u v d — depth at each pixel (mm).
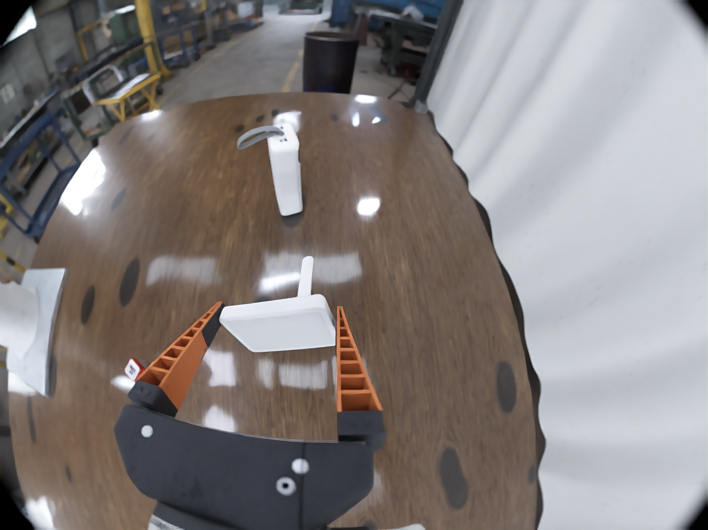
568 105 238
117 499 109
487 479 248
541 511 460
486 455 269
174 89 2029
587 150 218
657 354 125
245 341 182
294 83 2207
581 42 147
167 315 292
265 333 173
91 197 349
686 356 78
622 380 171
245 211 403
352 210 442
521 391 328
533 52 253
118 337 250
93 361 214
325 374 304
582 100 207
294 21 5602
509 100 363
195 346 125
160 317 287
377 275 388
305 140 526
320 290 360
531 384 762
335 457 67
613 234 208
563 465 210
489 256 452
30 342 139
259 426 253
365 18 3154
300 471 59
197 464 52
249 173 449
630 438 120
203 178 426
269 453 64
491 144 454
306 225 410
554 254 325
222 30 3258
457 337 360
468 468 258
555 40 194
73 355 199
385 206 461
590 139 209
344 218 431
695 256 77
